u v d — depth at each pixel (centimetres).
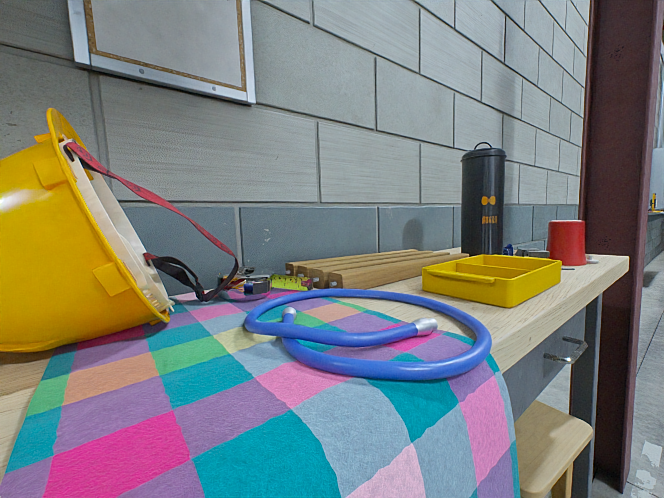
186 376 23.6
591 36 97.9
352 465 15.8
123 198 47.1
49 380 23.9
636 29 94.5
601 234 105.3
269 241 63.4
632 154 97.5
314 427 16.8
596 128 103.8
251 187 60.2
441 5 96.9
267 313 39.0
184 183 52.4
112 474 14.5
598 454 111.7
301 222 68.1
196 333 32.8
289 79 64.1
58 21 41.5
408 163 91.2
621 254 101.7
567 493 72.6
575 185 206.5
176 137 51.3
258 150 60.6
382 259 68.4
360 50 76.9
